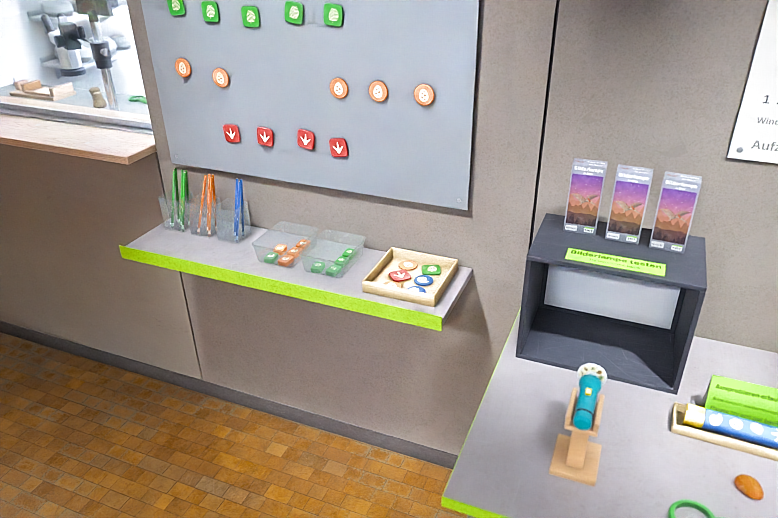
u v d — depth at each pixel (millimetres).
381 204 1778
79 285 2488
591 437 1286
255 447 2256
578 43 1388
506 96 1503
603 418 1333
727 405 1315
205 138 1887
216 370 2408
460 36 1463
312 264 1785
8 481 2132
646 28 1325
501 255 1707
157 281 2298
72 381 2574
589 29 1367
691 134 1387
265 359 2272
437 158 1628
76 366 2656
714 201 1434
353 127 1680
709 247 1486
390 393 2111
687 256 1363
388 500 2053
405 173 1684
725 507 1137
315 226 1904
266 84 1720
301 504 2042
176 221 2031
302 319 2107
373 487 2098
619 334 1569
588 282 1589
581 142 1486
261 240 1913
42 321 2707
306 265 1781
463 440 2084
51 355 2722
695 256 1363
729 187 1408
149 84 1893
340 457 2212
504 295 1763
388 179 1713
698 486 1178
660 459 1235
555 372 1463
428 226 1753
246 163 1872
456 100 1537
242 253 1844
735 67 1296
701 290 1262
